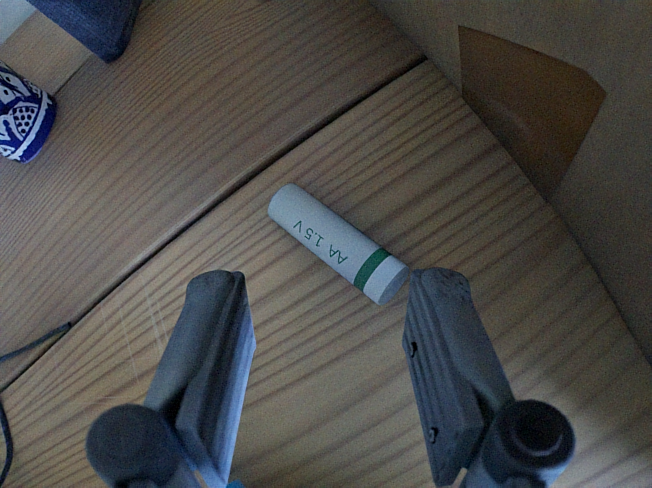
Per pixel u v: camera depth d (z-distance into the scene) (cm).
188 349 7.0
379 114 14.5
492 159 12.8
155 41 20.2
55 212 19.4
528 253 11.8
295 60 16.4
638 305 8.7
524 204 12.2
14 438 16.8
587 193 8.8
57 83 23.3
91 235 17.8
